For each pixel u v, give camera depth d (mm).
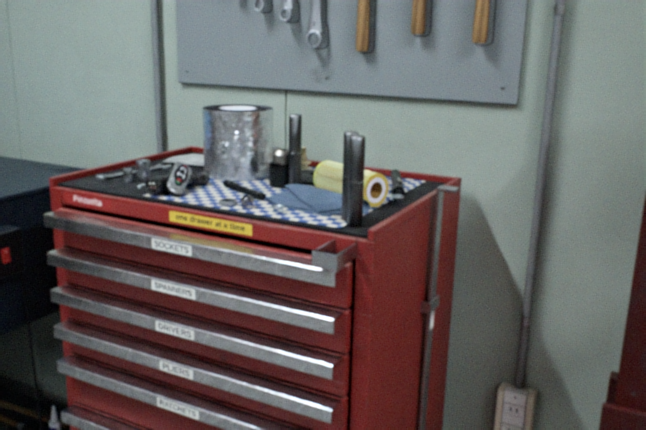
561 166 1321
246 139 1346
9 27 1958
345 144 1067
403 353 1215
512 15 1290
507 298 1432
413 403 1312
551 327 1401
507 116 1349
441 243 1325
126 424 1349
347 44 1462
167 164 1530
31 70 1955
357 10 1411
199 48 1646
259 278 1115
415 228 1176
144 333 1272
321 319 1033
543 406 1448
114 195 1268
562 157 1316
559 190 1333
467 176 1414
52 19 1871
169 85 1730
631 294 1040
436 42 1370
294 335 1107
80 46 1844
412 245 1174
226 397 1209
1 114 2059
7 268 1485
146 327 1217
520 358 1420
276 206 1148
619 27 1220
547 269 1379
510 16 1292
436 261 1255
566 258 1356
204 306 1185
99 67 1829
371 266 1031
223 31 1603
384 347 1123
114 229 1200
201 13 1621
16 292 1571
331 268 985
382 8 1407
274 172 1306
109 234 1209
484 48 1328
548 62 1290
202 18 1623
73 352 1383
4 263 1466
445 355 1471
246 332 1151
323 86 1511
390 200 1237
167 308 1240
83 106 1889
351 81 1477
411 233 1161
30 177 1687
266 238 1112
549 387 1432
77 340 1315
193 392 1251
